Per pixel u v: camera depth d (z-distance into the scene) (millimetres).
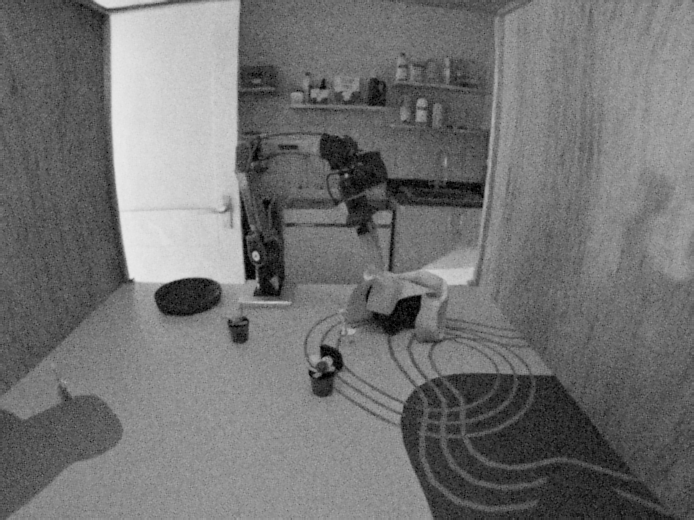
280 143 860
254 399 654
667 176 419
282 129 2843
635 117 470
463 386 703
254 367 748
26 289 631
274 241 1030
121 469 453
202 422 583
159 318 912
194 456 507
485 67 2709
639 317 479
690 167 383
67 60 702
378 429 594
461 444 555
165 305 916
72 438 489
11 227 587
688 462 378
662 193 431
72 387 607
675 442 393
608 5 495
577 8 568
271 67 2451
